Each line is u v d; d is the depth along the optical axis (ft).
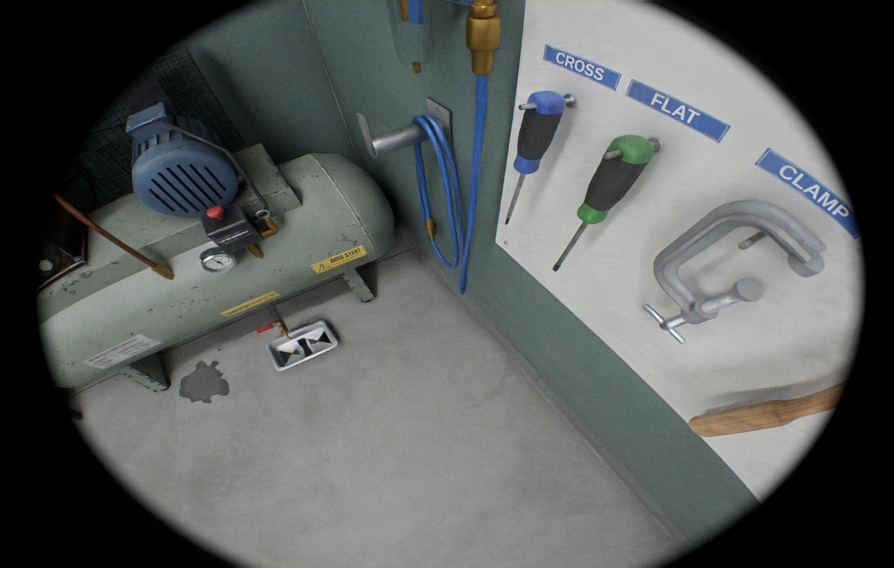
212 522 2.862
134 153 2.083
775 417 0.842
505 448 3.250
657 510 2.662
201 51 2.383
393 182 3.560
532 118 1.003
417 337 3.940
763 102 0.579
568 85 0.984
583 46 0.847
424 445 3.294
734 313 0.975
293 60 2.877
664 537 2.679
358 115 1.644
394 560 2.707
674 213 0.964
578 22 0.800
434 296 4.237
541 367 3.120
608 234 1.265
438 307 4.149
